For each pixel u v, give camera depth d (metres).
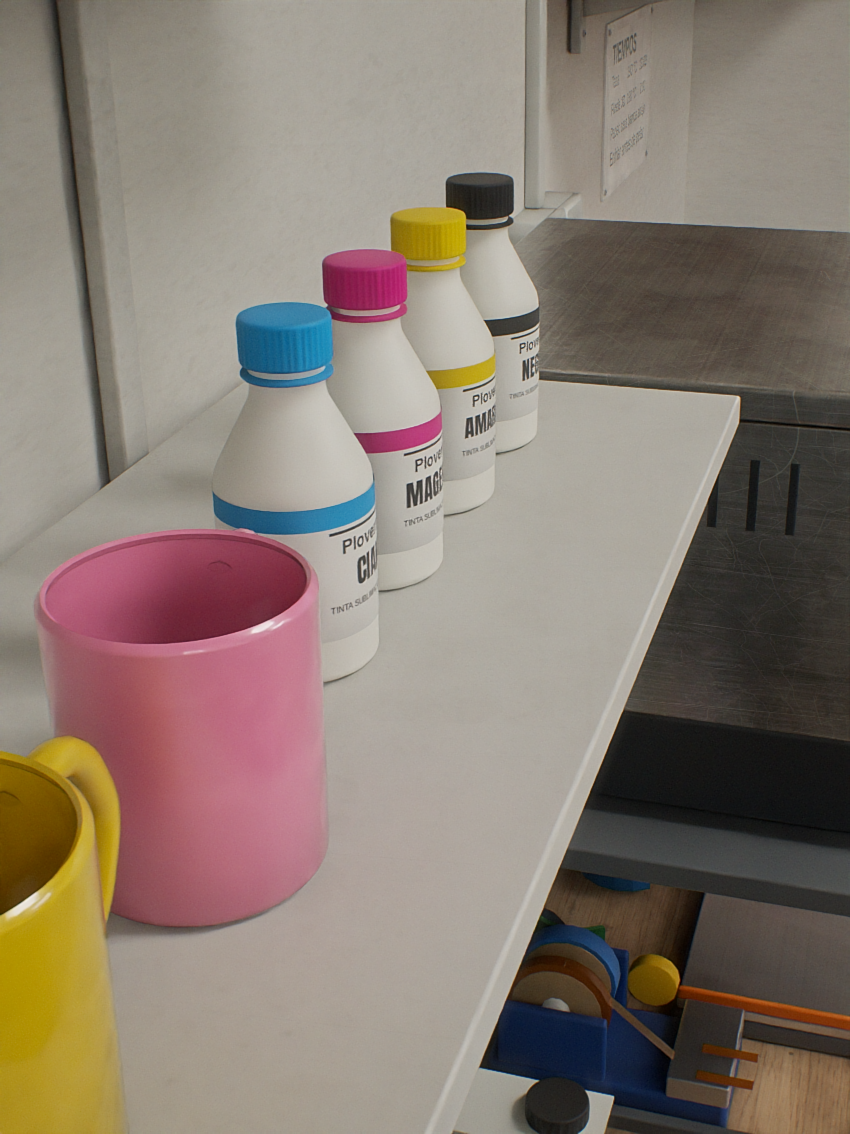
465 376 0.708
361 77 1.108
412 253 0.695
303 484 0.555
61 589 0.464
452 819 0.507
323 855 0.480
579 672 0.595
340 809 0.514
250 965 0.443
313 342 0.549
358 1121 0.388
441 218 0.695
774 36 2.465
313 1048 0.411
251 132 0.942
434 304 0.703
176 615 0.497
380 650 0.615
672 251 1.330
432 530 0.662
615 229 1.410
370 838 0.498
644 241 1.365
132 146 0.805
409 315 0.704
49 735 0.560
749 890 1.094
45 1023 0.326
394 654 0.611
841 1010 1.346
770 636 1.065
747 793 1.121
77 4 0.711
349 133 1.098
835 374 1.017
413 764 0.538
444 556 0.695
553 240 1.375
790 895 1.085
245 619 0.496
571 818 0.521
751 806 1.124
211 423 0.862
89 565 0.475
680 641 1.088
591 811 1.168
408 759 0.541
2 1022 0.317
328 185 1.071
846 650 1.052
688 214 2.619
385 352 0.631
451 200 0.773
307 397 0.558
